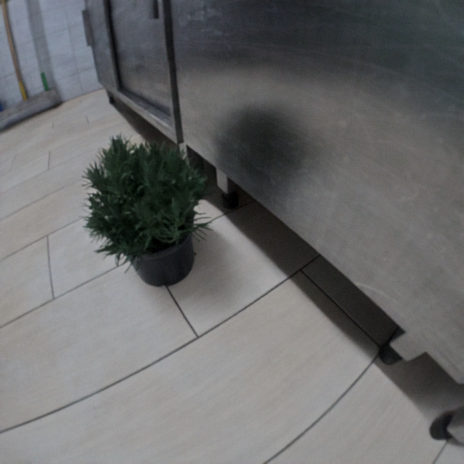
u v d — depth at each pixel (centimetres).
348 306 36.3
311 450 21.4
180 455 21.2
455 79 7.9
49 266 41.4
